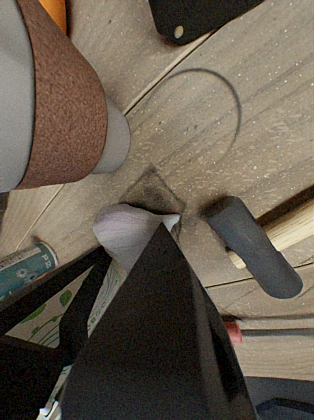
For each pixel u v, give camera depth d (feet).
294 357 0.374
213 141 0.272
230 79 0.227
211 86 0.241
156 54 0.249
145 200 0.372
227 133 0.259
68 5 0.266
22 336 0.217
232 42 0.206
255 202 0.282
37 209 0.585
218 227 0.246
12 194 0.639
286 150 0.234
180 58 0.242
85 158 0.197
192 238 0.361
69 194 0.472
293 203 0.257
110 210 0.250
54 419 1.945
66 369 0.245
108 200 0.417
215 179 0.295
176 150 0.303
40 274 0.577
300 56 0.183
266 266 0.228
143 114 0.301
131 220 0.245
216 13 0.179
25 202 0.609
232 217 0.223
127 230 0.234
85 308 0.220
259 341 0.399
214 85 0.239
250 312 0.374
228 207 0.225
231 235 0.237
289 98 0.207
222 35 0.206
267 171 0.257
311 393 0.511
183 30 0.197
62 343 0.195
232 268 0.350
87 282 0.252
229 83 0.228
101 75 0.299
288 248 0.287
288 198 0.258
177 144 0.298
